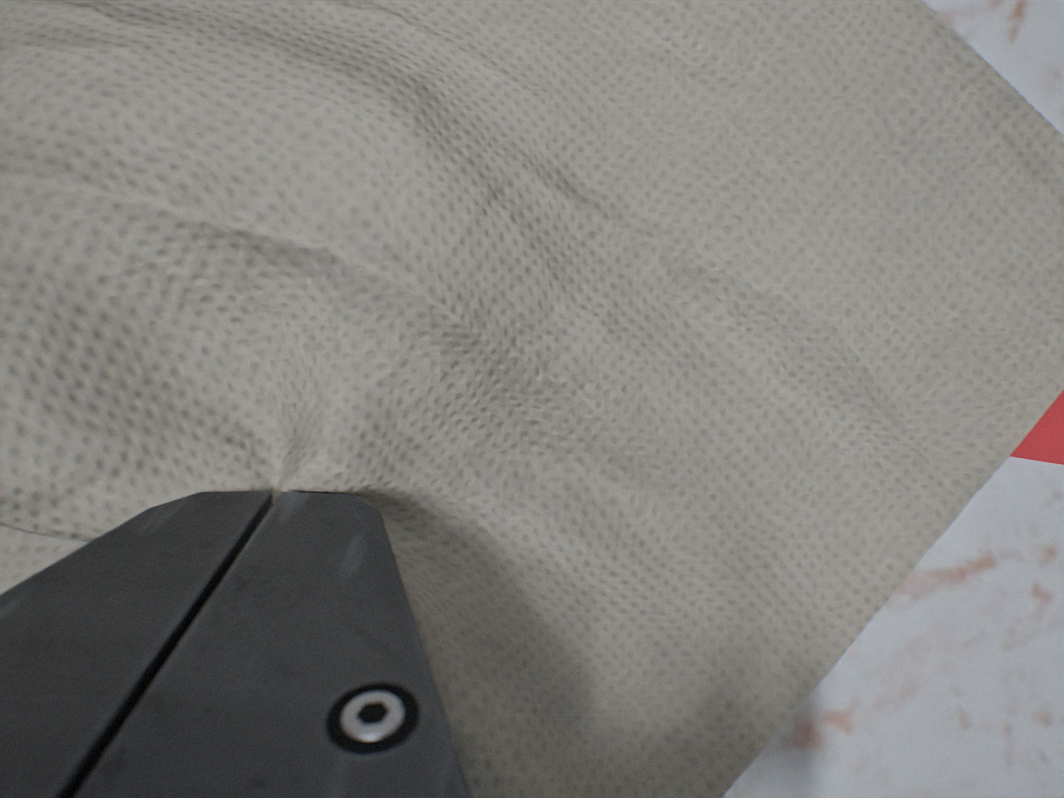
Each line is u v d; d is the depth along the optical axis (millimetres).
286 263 107
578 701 121
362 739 64
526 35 136
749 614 134
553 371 129
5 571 113
